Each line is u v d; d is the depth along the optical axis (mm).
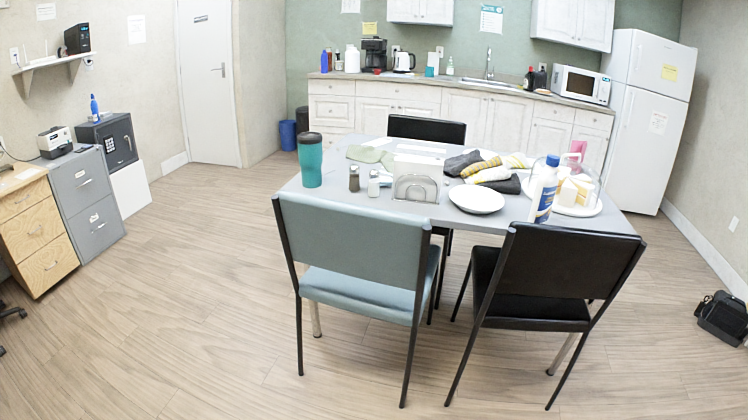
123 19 2082
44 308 1234
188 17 2635
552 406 1018
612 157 2345
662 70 1865
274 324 1459
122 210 2182
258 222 2290
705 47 1756
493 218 934
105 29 1935
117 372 1040
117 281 1573
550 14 2326
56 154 1511
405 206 991
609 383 1055
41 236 1280
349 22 3152
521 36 2756
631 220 2385
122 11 2040
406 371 1013
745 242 1329
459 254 2009
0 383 739
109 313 1339
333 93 2916
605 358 1185
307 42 3358
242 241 2067
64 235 1452
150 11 2346
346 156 1343
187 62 2857
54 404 784
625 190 2395
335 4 3096
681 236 2105
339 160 1326
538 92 2435
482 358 1292
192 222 2243
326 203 813
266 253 1967
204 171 3132
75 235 1567
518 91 2455
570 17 2278
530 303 964
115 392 948
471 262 1291
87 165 1623
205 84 2912
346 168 1251
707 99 1826
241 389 1111
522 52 2823
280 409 1053
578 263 741
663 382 973
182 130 3210
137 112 2542
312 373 1225
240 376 1169
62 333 1129
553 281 792
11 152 1360
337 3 3086
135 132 2566
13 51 1202
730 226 1512
